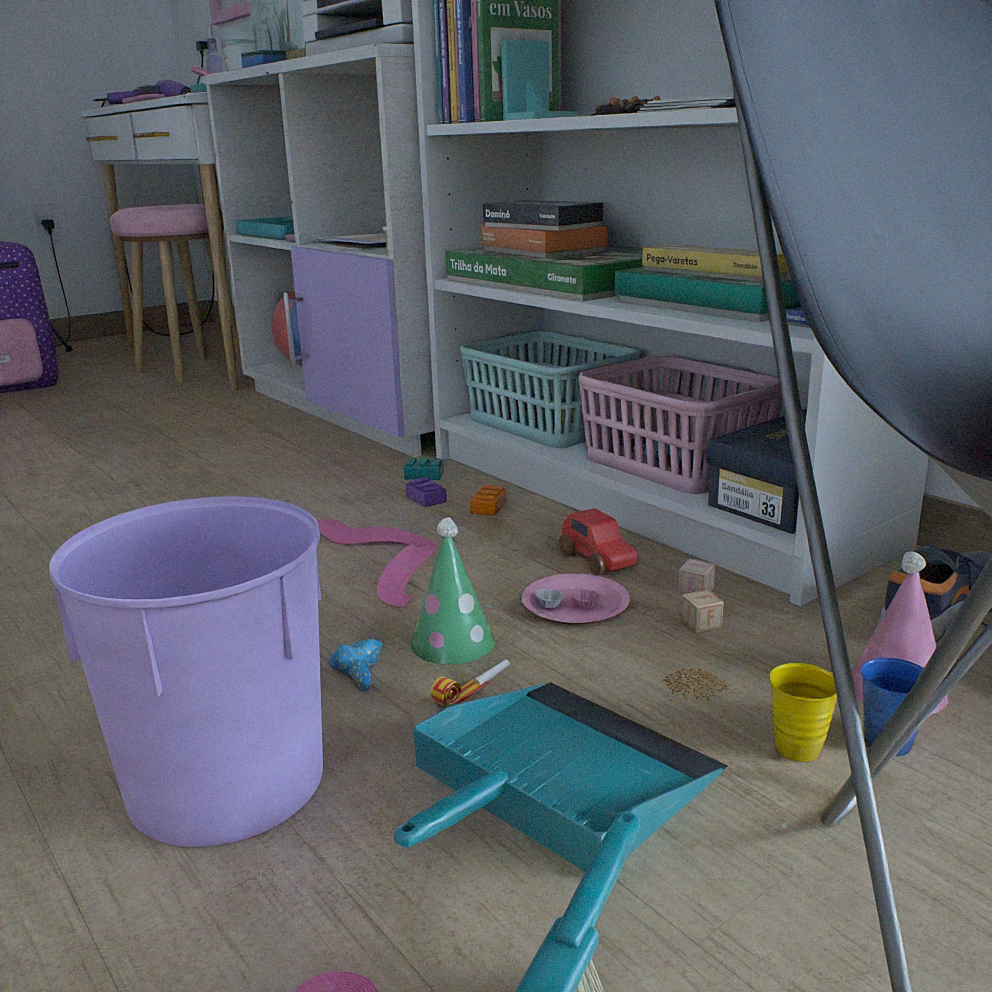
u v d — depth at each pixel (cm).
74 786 96.9
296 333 234.2
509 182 185.3
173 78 326.3
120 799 94.7
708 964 73.7
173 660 79.1
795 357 152.9
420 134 171.8
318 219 208.9
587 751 99.2
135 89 290.0
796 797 91.9
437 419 190.4
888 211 69.3
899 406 56.7
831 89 69.2
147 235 251.4
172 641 78.4
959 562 120.9
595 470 157.7
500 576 140.6
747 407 145.2
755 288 128.5
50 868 85.8
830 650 60.9
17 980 74.3
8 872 85.5
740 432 140.4
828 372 118.1
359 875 83.8
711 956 74.5
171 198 336.4
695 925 77.4
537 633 124.0
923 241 70.2
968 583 122.6
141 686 80.4
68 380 271.3
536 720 104.7
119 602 76.5
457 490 176.0
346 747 101.8
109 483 185.5
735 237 156.5
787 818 89.2
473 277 172.0
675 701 108.2
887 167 70.3
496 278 166.7
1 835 90.2
